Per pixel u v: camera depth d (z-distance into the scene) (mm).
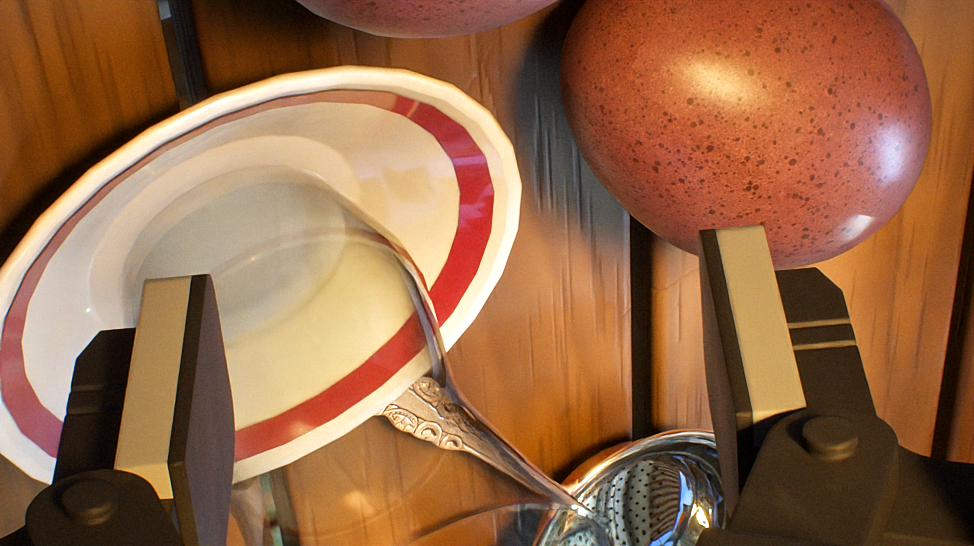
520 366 565
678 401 607
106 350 270
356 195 489
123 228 465
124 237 467
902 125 468
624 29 453
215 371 273
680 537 626
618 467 594
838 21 461
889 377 646
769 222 464
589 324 566
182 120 431
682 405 609
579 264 548
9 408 465
